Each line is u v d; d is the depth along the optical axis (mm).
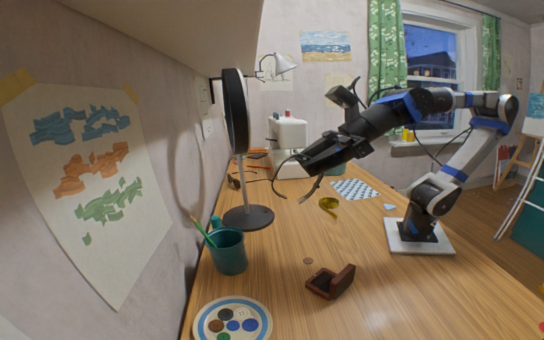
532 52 1321
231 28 288
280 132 815
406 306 270
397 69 1303
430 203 370
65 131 157
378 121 305
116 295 177
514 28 1240
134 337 176
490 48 1240
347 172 924
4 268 79
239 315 285
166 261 322
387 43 1242
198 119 671
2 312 63
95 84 198
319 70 1378
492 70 1325
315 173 315
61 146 151
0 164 93
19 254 94
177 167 451
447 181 375
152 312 233
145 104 322
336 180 845
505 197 1593
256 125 1498
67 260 135
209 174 753
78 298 130
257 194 766
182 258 391
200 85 722
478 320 202
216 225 481
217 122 1036
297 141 827
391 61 1273
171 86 443
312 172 324
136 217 260
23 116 112
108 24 197
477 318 206
